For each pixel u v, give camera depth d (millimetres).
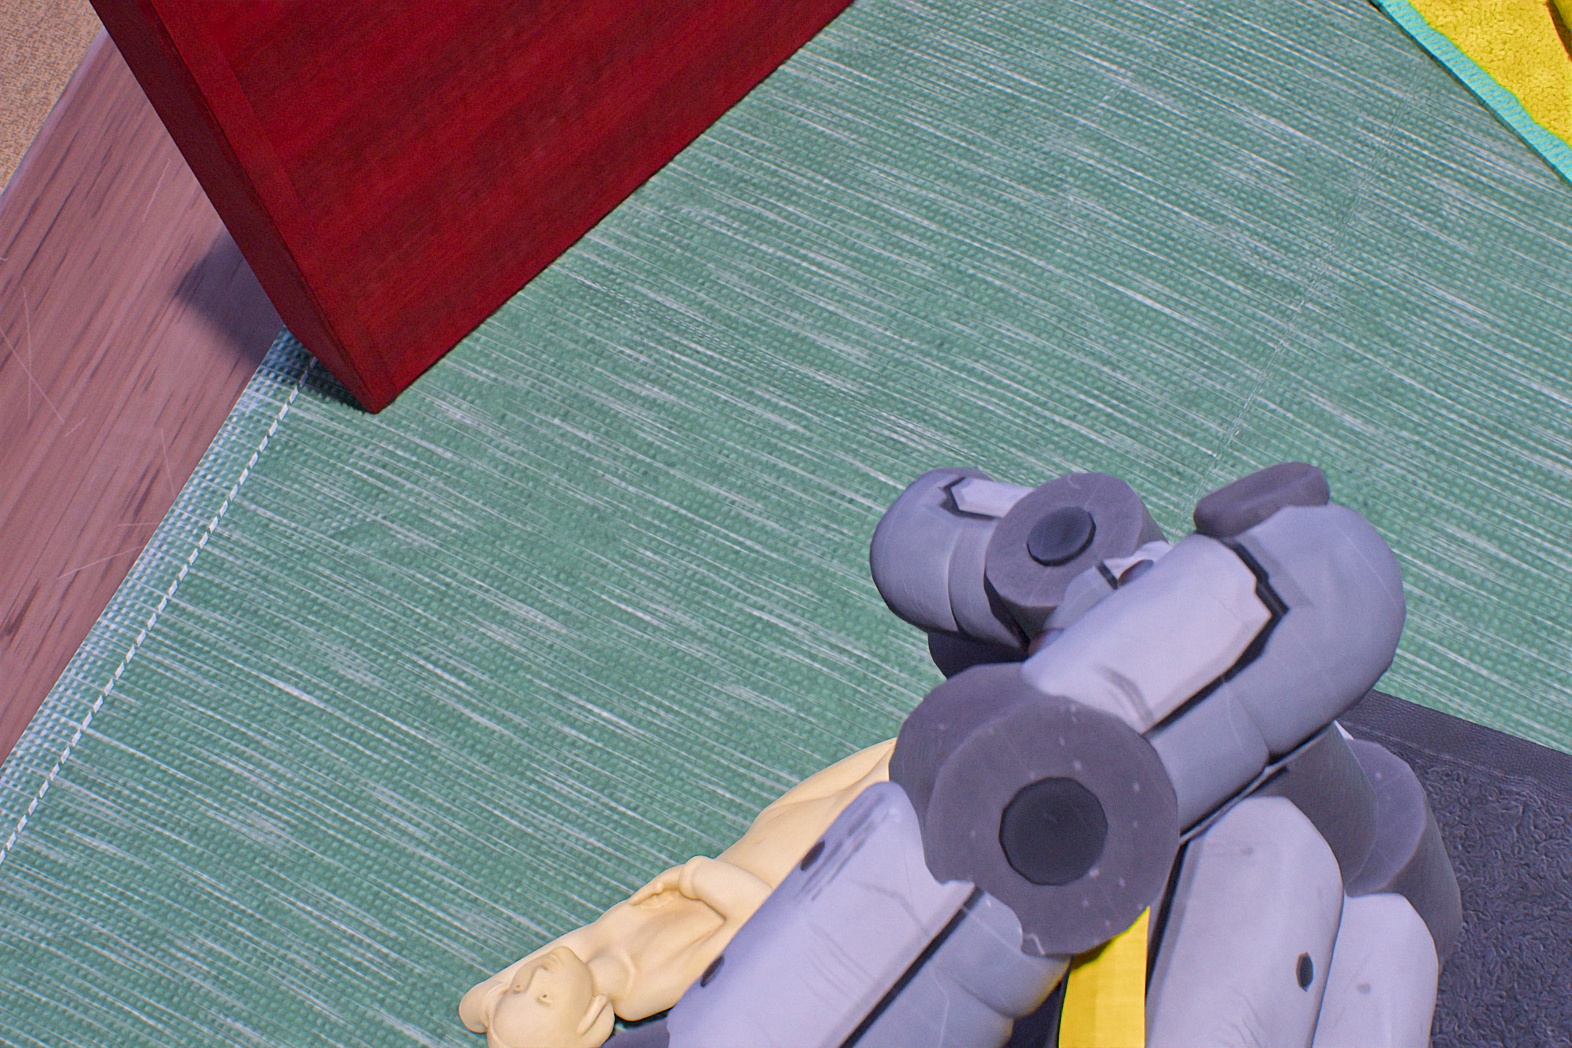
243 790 396
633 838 391
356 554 410
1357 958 144
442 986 384
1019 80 436
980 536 160
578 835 392
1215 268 422
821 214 428
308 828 394
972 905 120
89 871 393
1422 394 412
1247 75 434
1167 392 414
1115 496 155
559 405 418
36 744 400
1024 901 120
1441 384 413
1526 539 403
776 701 398
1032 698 121
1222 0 440
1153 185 428
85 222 435
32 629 409
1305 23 438
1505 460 408
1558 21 433
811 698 398
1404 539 404
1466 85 430
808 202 429
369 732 399
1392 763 152
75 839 395
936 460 412
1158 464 410
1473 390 412
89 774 398
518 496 412
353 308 381
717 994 124
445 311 408
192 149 343
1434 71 433
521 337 422
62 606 410
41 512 416
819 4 431
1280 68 435
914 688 398
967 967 120
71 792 397
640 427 416
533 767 396
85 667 405
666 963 363
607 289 425
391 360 406
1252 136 430
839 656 400
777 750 395
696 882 366
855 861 122
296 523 412
